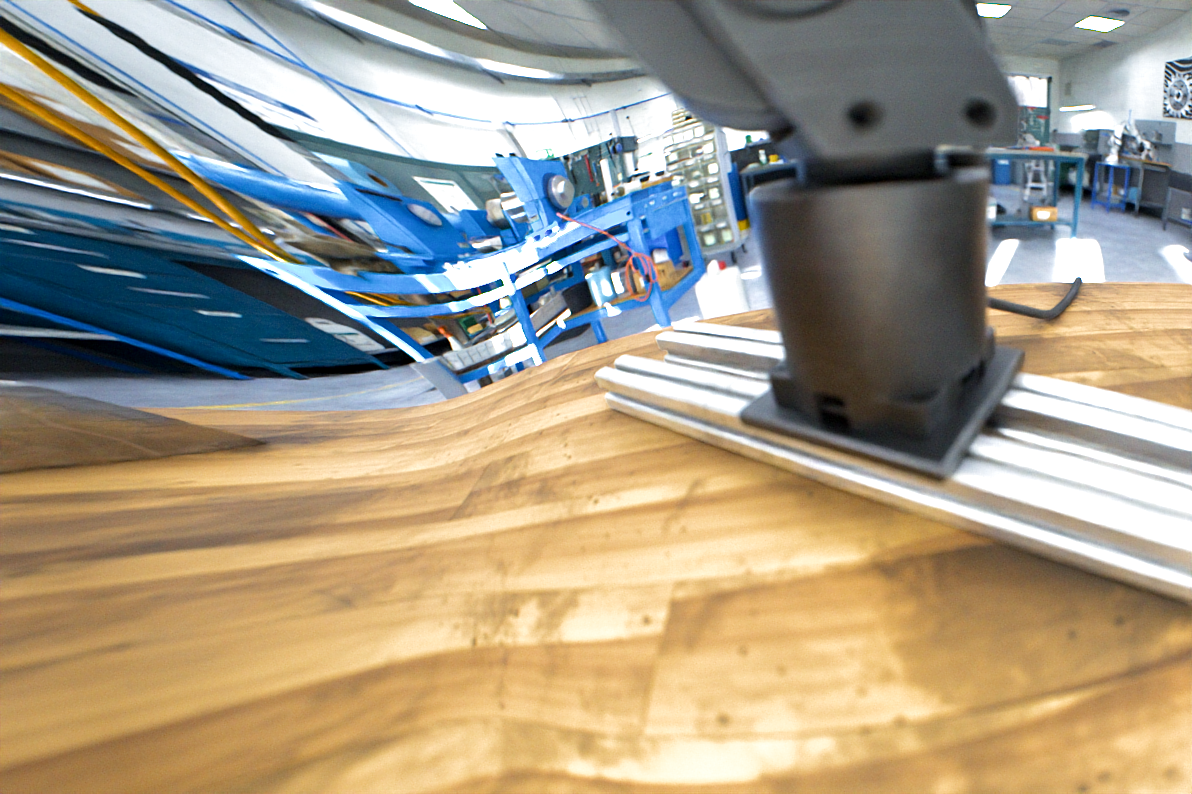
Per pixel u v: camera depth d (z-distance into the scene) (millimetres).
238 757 71
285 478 157
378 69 3948
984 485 104
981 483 104
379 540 119
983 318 109
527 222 1829
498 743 68
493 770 64
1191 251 4045
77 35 3278
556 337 3025
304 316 3390
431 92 4012
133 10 3450
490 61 3881
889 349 95
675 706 83
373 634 89
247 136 3517
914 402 101
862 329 91
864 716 83
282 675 83
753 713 83
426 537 120
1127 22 3964
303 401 2567
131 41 1235
